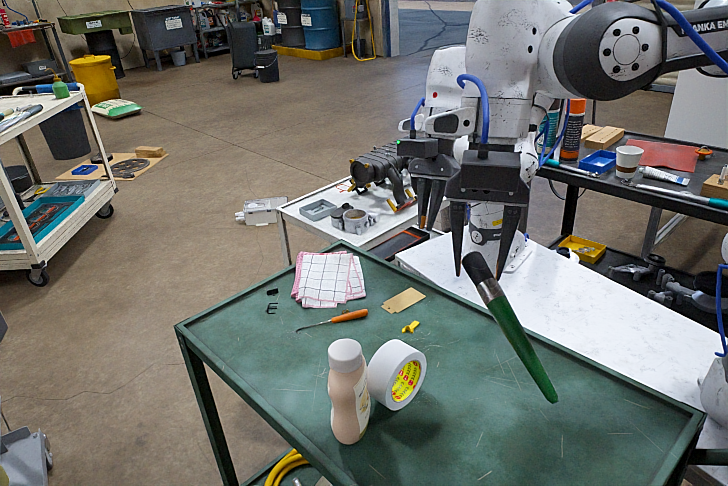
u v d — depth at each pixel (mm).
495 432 862
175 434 1978
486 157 606
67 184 3542
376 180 2032
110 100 6163
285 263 2297
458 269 723
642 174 1806
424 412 908
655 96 5273
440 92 1017
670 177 1730
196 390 1230
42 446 1788
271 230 3349
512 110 628
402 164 2089
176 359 2344
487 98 598
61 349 2461
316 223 2048
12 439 1839
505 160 600
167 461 1875
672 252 2812
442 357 1023
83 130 4860
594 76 550
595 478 778
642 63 545
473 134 637
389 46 7899
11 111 2965
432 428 878
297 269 1299
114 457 1906
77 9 7856
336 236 1922
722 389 1009
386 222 2015
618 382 935
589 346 1229
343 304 1195
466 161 600
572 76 563
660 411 875
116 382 2243
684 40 556
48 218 3121
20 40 6896
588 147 2048
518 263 1536
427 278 1526
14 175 4424
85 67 6045
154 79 7725
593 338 1251
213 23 9083
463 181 606
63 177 4419
